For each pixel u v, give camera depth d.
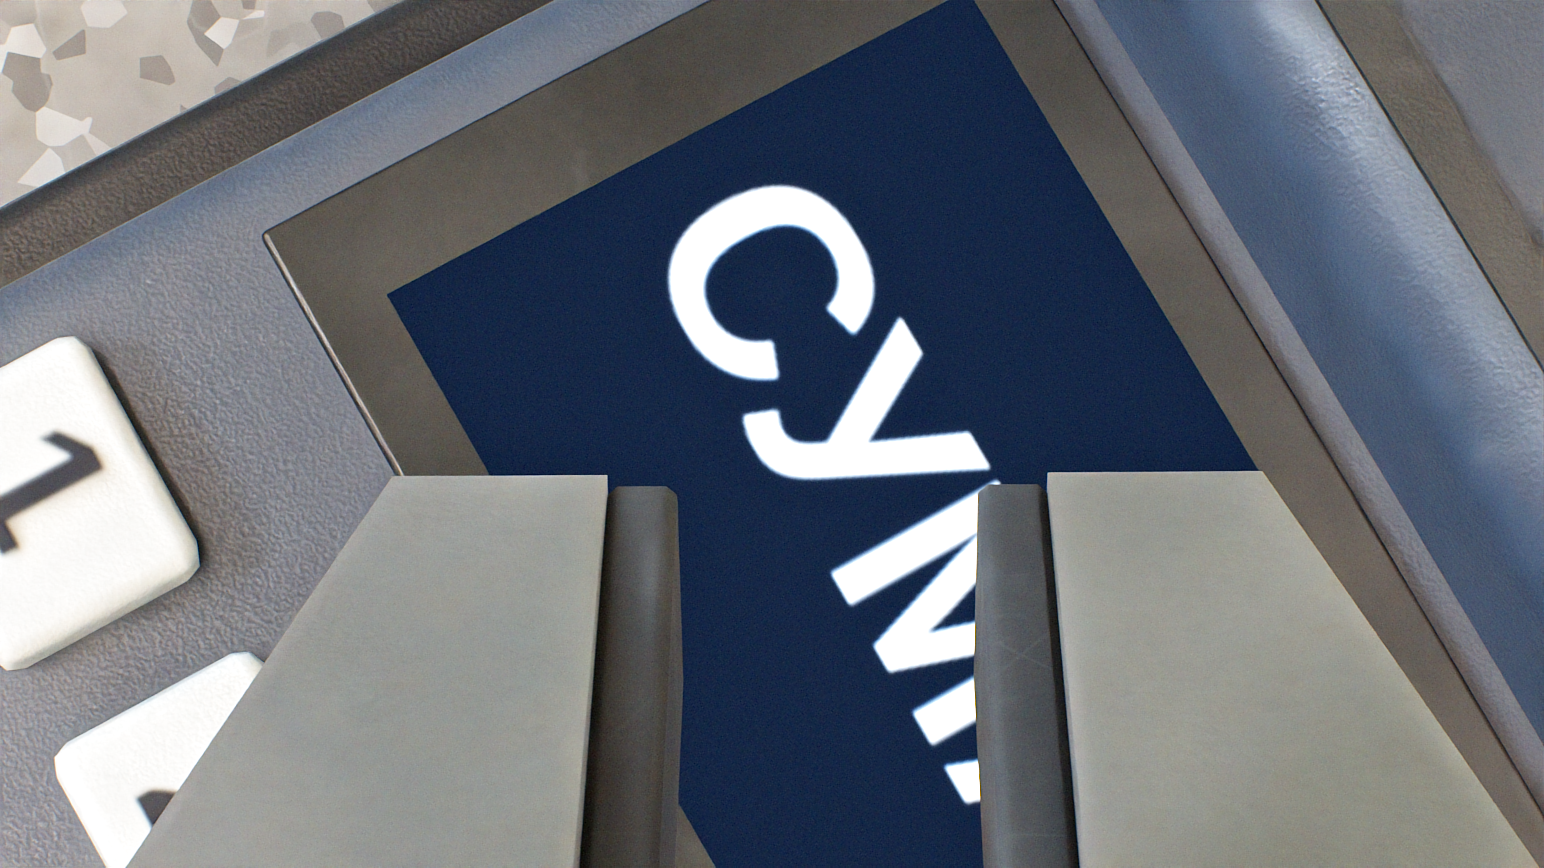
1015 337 0.197
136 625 0.191
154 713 0.187
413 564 0.108
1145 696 0.102
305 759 0.100
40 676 0.190
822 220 0.198
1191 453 0.197
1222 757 0.099
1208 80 0.194
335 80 0.219
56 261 0.196
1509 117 0.187
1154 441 0.197
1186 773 0.099
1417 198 0.187
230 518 0.192
